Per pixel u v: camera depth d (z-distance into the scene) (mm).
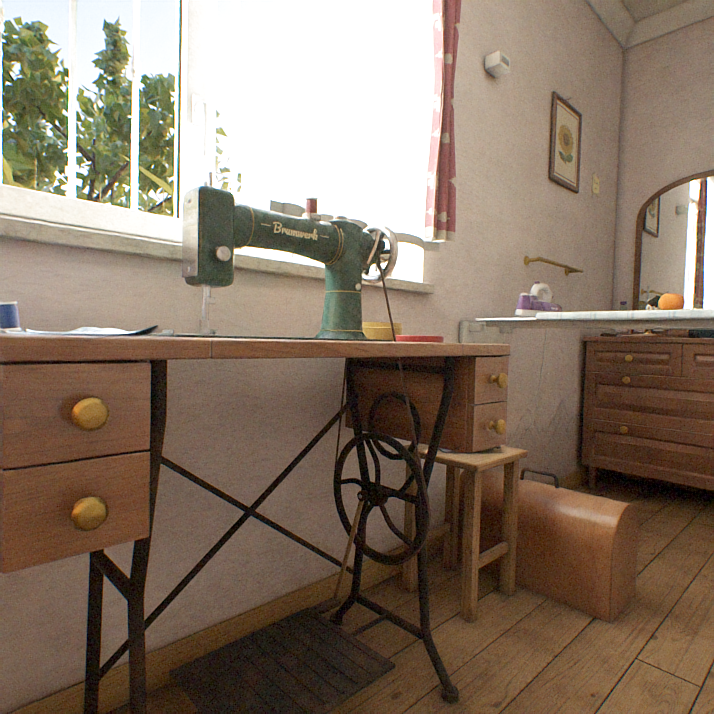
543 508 1489
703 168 2540
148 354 552
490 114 1868
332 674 934
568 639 1263
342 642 1033
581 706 1031
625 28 2699
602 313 1412
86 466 515
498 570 1586
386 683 1085
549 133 2214
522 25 2005
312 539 1341
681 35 2606
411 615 1354
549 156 2223
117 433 535
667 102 2655
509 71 1833
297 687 897
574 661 1177
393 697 1043
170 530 1060
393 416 1192
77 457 508
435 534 1564
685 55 2594
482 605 1416
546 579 1469
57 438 495
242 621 1189
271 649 1004
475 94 1792
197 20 1173
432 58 1512
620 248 2829
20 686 879
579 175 2412
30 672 888
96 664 809
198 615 1115
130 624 662
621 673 1138
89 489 518
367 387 1256
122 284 969
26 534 480
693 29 2568
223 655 975
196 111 1168
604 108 2649
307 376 1304
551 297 1838
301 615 1129
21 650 877
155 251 982
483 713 1004
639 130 2754
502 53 1792
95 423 490
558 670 1143
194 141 1181
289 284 1251
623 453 2415
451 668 1140
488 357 1062
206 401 1105
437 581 1551
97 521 495
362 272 1110
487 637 1263
